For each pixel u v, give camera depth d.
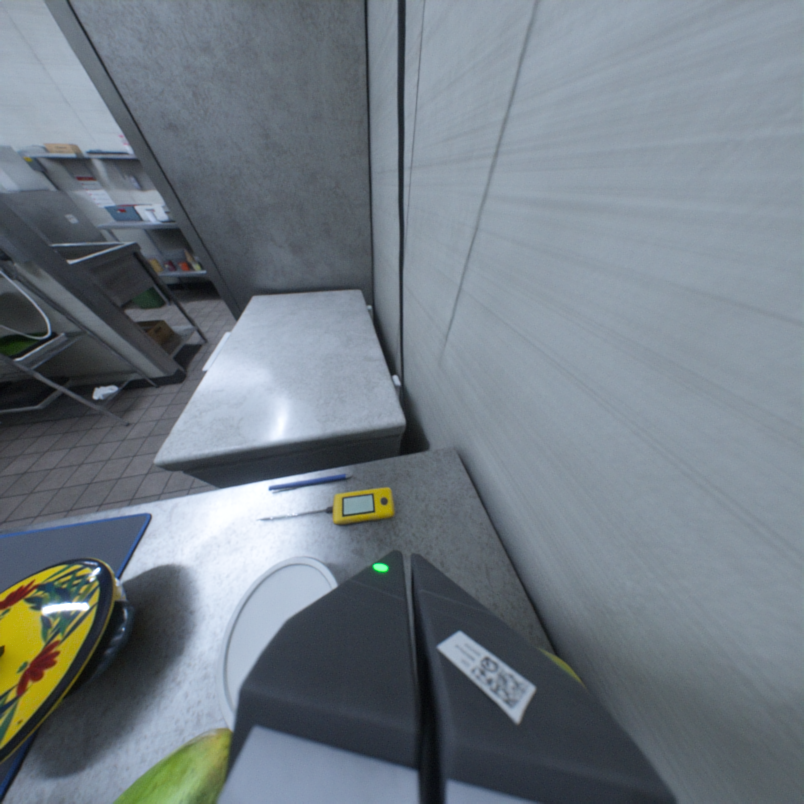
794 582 0.089
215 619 0.223
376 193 0.723
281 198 0.758
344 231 0.870
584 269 0.148
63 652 0.162
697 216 0.099
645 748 0.154
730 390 0.097
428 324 0.442
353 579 0.055
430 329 0.436
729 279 0.093
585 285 0.149
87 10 0.463
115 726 0.178
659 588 0.133
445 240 0.326
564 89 0.144
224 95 0.579
